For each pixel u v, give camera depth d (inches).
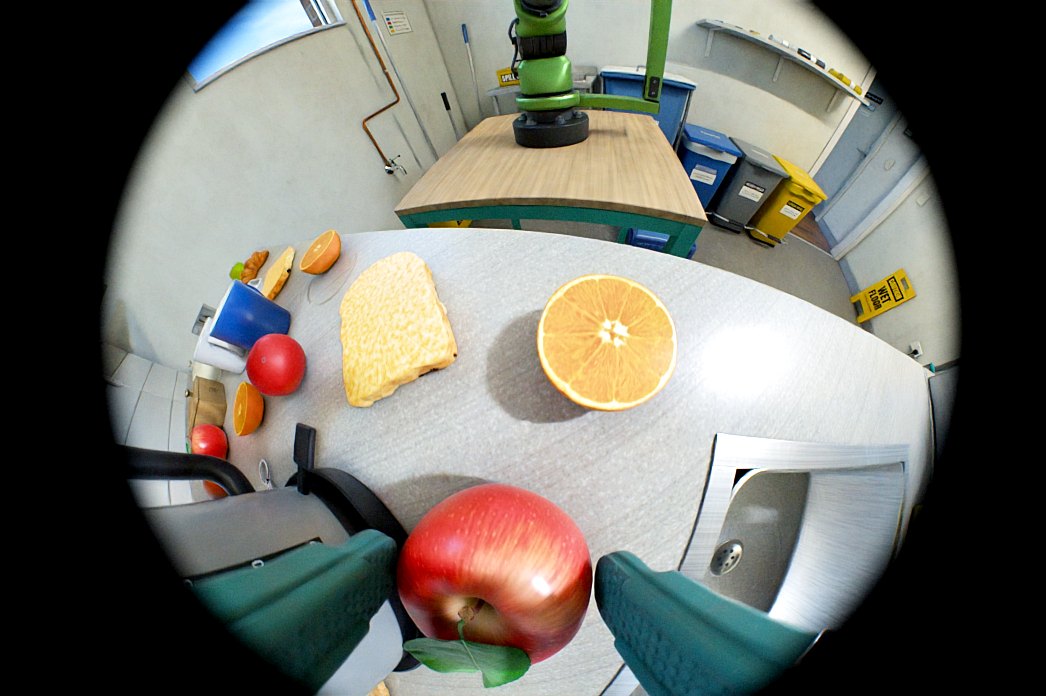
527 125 12.72
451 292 6.35
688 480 3.45
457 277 6.56
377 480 4.35
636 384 3.41
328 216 28.53
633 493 3.60
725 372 4.19
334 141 22.87
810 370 3.48
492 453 4.41
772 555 3.95
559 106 10.99
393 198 41.92
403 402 5.18
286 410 5.68
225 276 13.43
